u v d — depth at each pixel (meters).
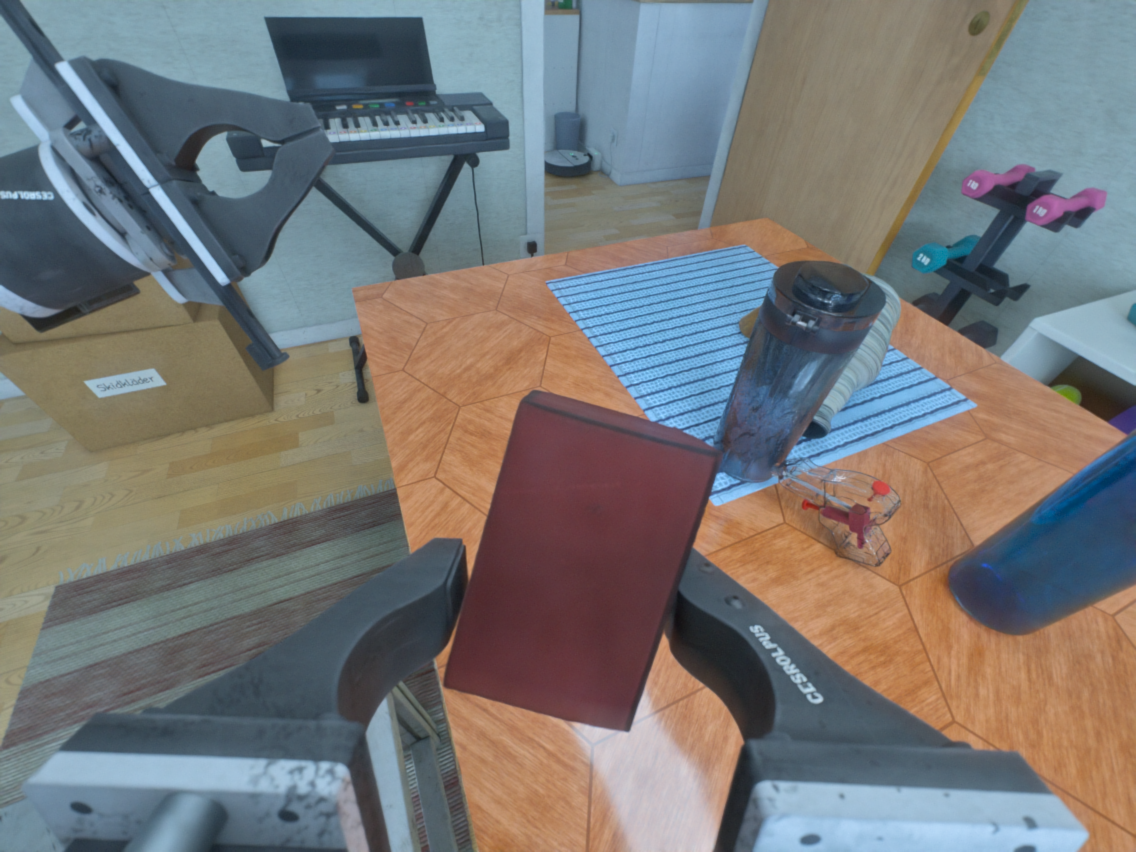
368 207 1.564
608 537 0.111
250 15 1.169
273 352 0.252
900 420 0.585
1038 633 0.411
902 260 1.518
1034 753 0.350
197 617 1.087
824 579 0.438
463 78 1.418
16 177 0.180
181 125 0.198
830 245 1.541
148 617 1.084
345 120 1.143
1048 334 0.944
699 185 3.102
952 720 0.362
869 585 0.436
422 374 0.616
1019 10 1.004
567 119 3.180
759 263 0.856
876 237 1.384
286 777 0.064
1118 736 0.359
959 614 0.420
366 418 1.546
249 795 0.063
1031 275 1.226
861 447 0.552
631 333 0.692
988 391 0.634
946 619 0.417
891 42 1.237
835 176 1.473
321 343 1.808
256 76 1.248
